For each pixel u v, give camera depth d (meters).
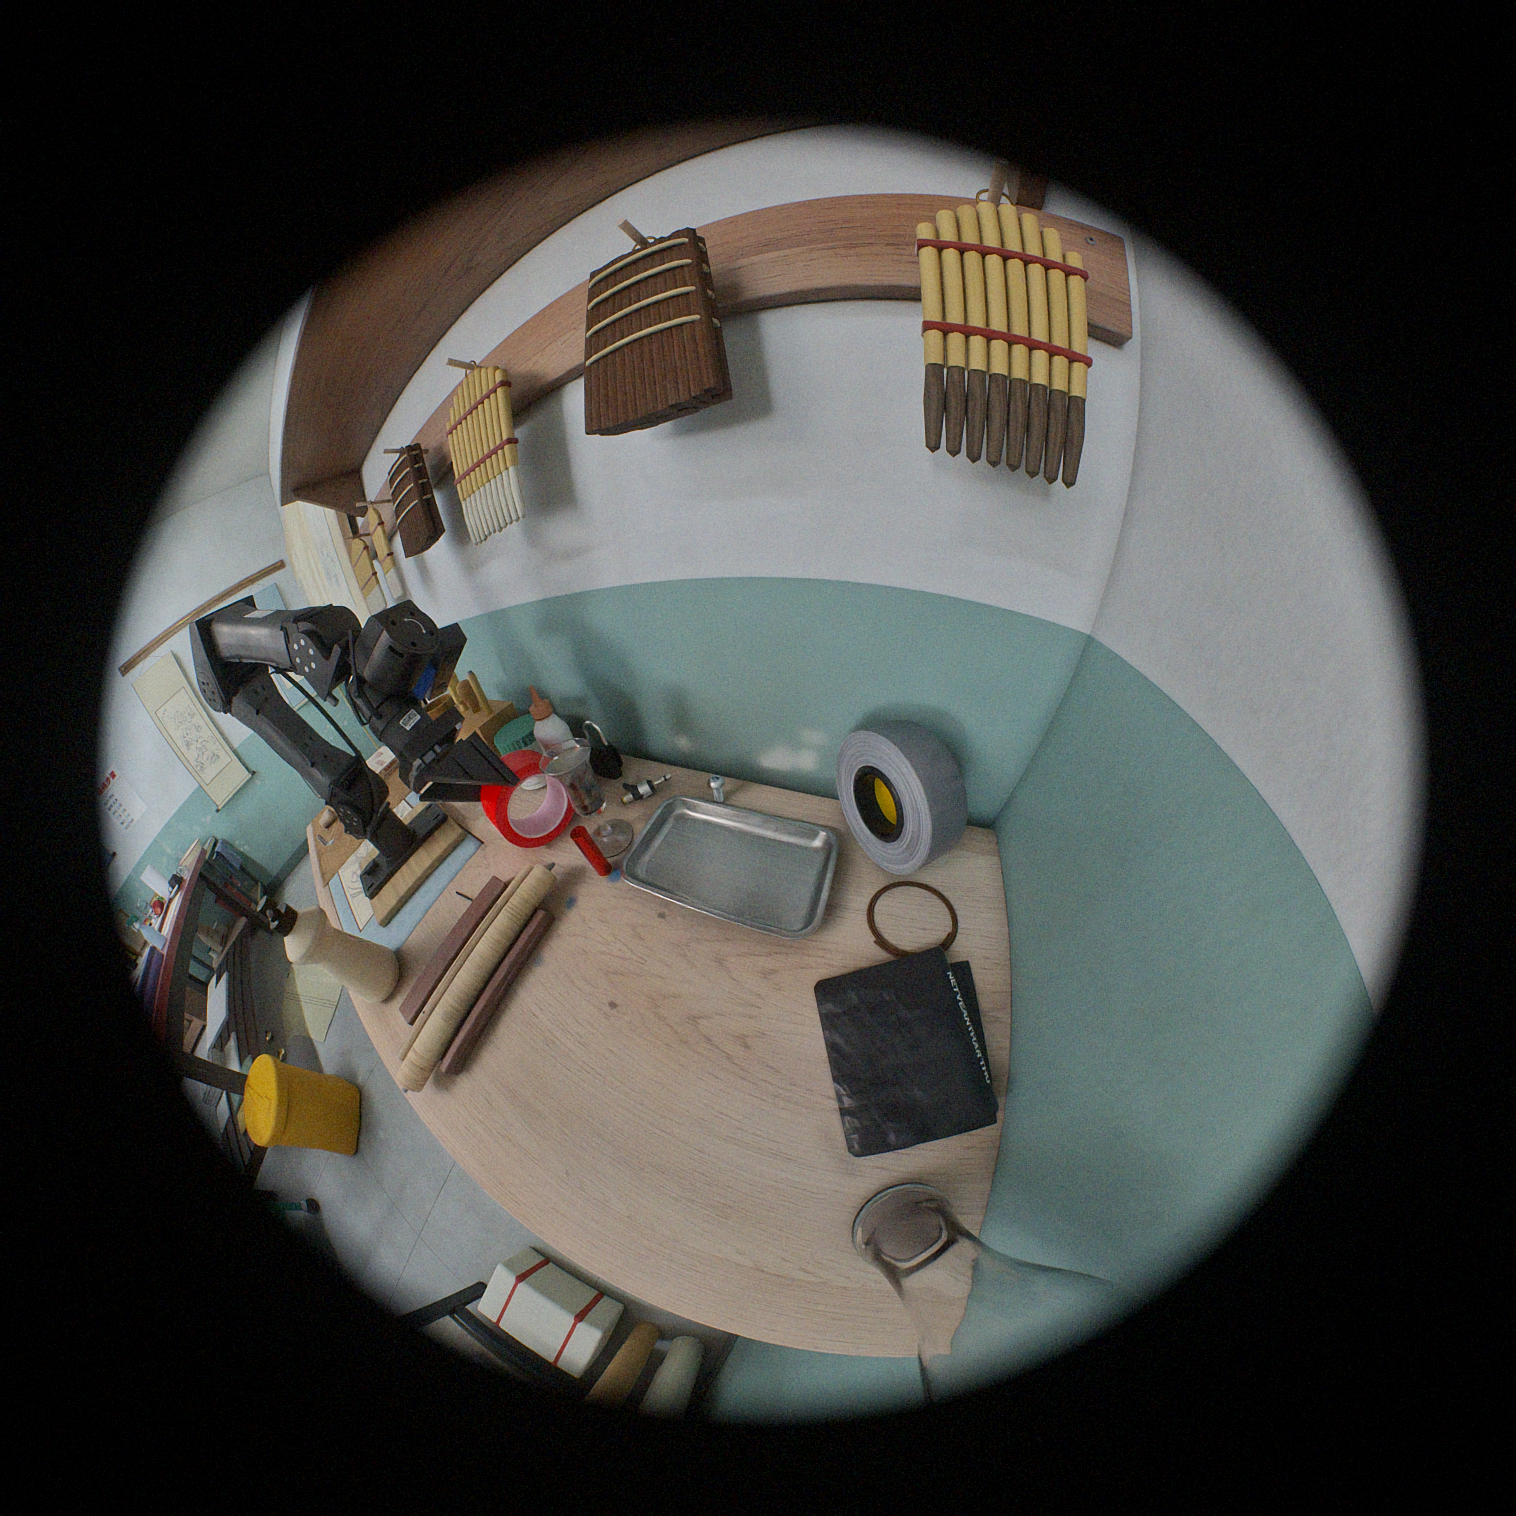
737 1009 0.221
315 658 0.112
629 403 0.124
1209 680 0.071
